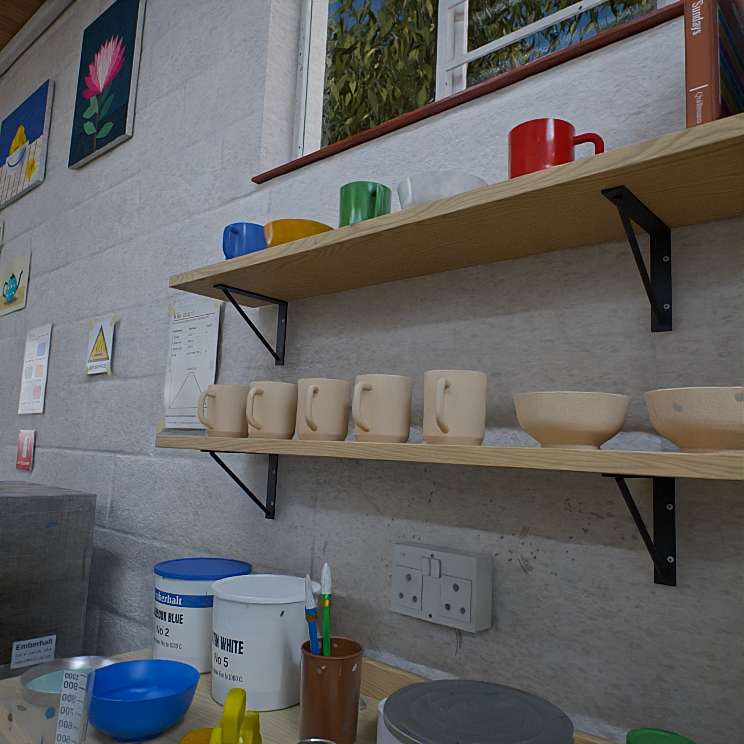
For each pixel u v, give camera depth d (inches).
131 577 60.82
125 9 76.09
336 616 42.43
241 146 57.15
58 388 78.16
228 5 62.07
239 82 58.84
